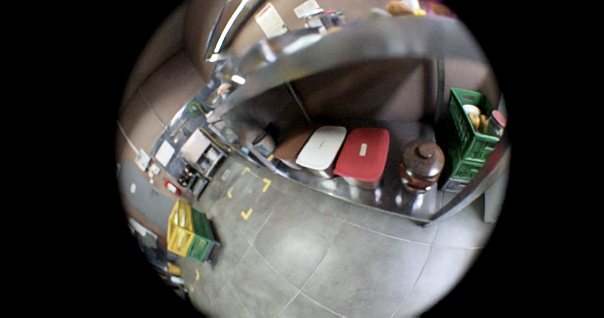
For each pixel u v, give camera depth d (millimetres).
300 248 715
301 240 756
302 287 498
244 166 1777
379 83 718
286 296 460
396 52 85
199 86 1875
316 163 694
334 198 884
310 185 808
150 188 1104
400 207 477
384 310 207
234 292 502
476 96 256
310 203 939
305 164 722
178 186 1724
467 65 217
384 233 570
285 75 185
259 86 237
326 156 695
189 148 1655
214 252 891
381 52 95
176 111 1579
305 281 527
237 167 1870
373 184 547
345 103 1014
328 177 762
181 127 1732
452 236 302
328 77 888
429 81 487
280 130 1523
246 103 825
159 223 1120
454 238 284
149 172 1114
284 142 983
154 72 839
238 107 784
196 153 1780
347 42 104
